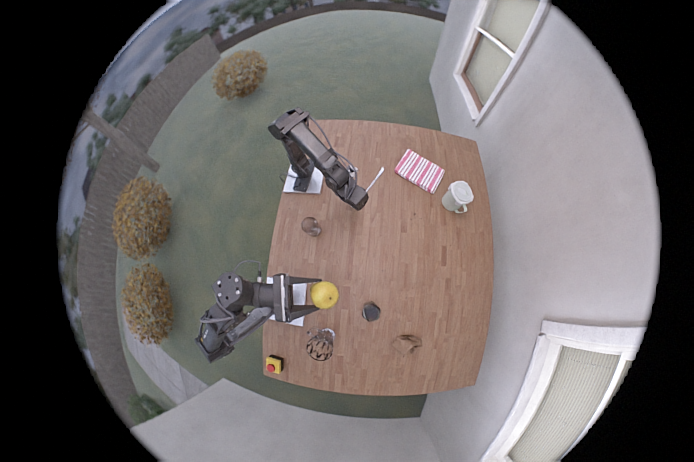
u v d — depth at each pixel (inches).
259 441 24.81
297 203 32.79
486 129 39.67
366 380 25.57
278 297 13.46
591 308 8.51
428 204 32.43
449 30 43.10
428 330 27.48
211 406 30.43
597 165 8.07
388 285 29.40
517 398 14.27
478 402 24.83
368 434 38.96
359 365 26.31
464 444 18.71
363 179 33.65
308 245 31.03
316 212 32.33
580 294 11.47
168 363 49.27
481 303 28.12
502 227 35.17
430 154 34.98
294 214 32.32
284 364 26.20
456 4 25.07
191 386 47.51
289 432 34.05
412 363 26.15
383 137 35.98
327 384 25.38
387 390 24.96
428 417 42.33
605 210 7.76
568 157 14.15
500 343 27.43
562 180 16.58
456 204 28.08
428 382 25.02
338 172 19.58
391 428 42.37
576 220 14.02
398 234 31.26
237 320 11.35
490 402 21.25
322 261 30.41
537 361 15.09
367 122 37.08
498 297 32.91
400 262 30.20
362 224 31.72
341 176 19.72
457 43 41.52
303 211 32.42
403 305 28.60
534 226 24.50
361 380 25.59
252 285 13.86
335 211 32.31
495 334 30.17
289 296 14.22
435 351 26.50
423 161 33.86
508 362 22.63
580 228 13.14
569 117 10.99
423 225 31.56
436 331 27.37
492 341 30.33
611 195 6.23
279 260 30.50
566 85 8.04
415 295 28.93
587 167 10.33
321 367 26.21
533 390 13.45
